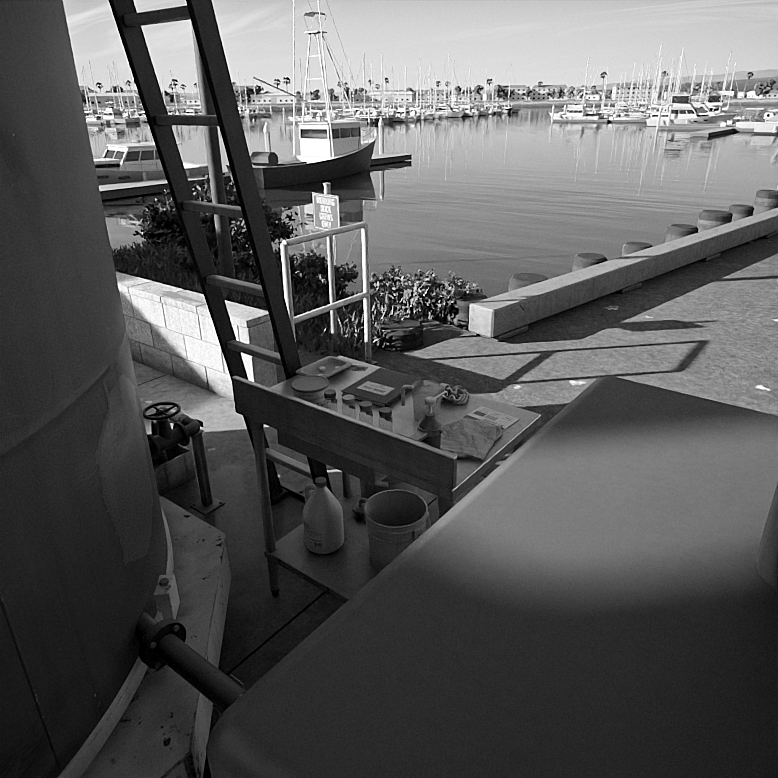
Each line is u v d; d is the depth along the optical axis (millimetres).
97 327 1556
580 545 183
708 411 260
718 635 152
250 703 136
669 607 160
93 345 1525
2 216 1180
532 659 146
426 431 1767
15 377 1233
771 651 147
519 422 2029
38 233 1288
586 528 190
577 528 190
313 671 143
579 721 131
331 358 2476
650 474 217
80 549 1469
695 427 247
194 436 2932
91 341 1515
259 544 2841
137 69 2054
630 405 266
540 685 139
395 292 5857
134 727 1632
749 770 121
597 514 196
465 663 145
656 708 134
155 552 1950
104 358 1593
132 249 8161
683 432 244
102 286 1615
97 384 1541
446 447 1866
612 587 167
